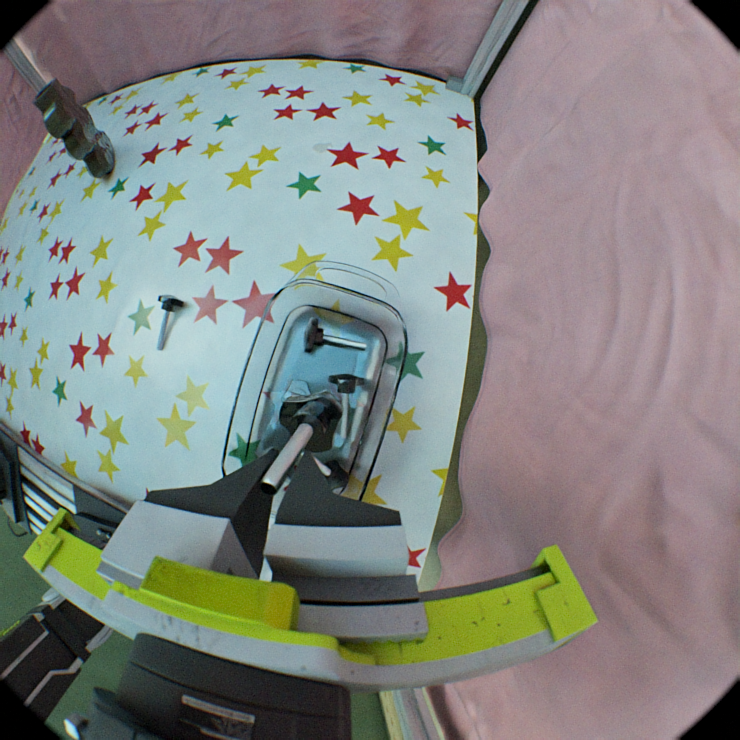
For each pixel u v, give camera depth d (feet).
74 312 0.935
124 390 0.968
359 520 0.258
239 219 1.074
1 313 0.802
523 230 0.920
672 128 0.206
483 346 2.041
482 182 2.350
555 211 0.703
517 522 0.682
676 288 0.327
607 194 0.461
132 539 0.180
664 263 0.346
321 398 0.502
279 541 0.219
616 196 0.429
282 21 0.832
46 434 0.862
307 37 1.024
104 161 0.845
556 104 0.605
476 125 1.703
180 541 0.197
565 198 0.660
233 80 1.105
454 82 1.199
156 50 0.770
